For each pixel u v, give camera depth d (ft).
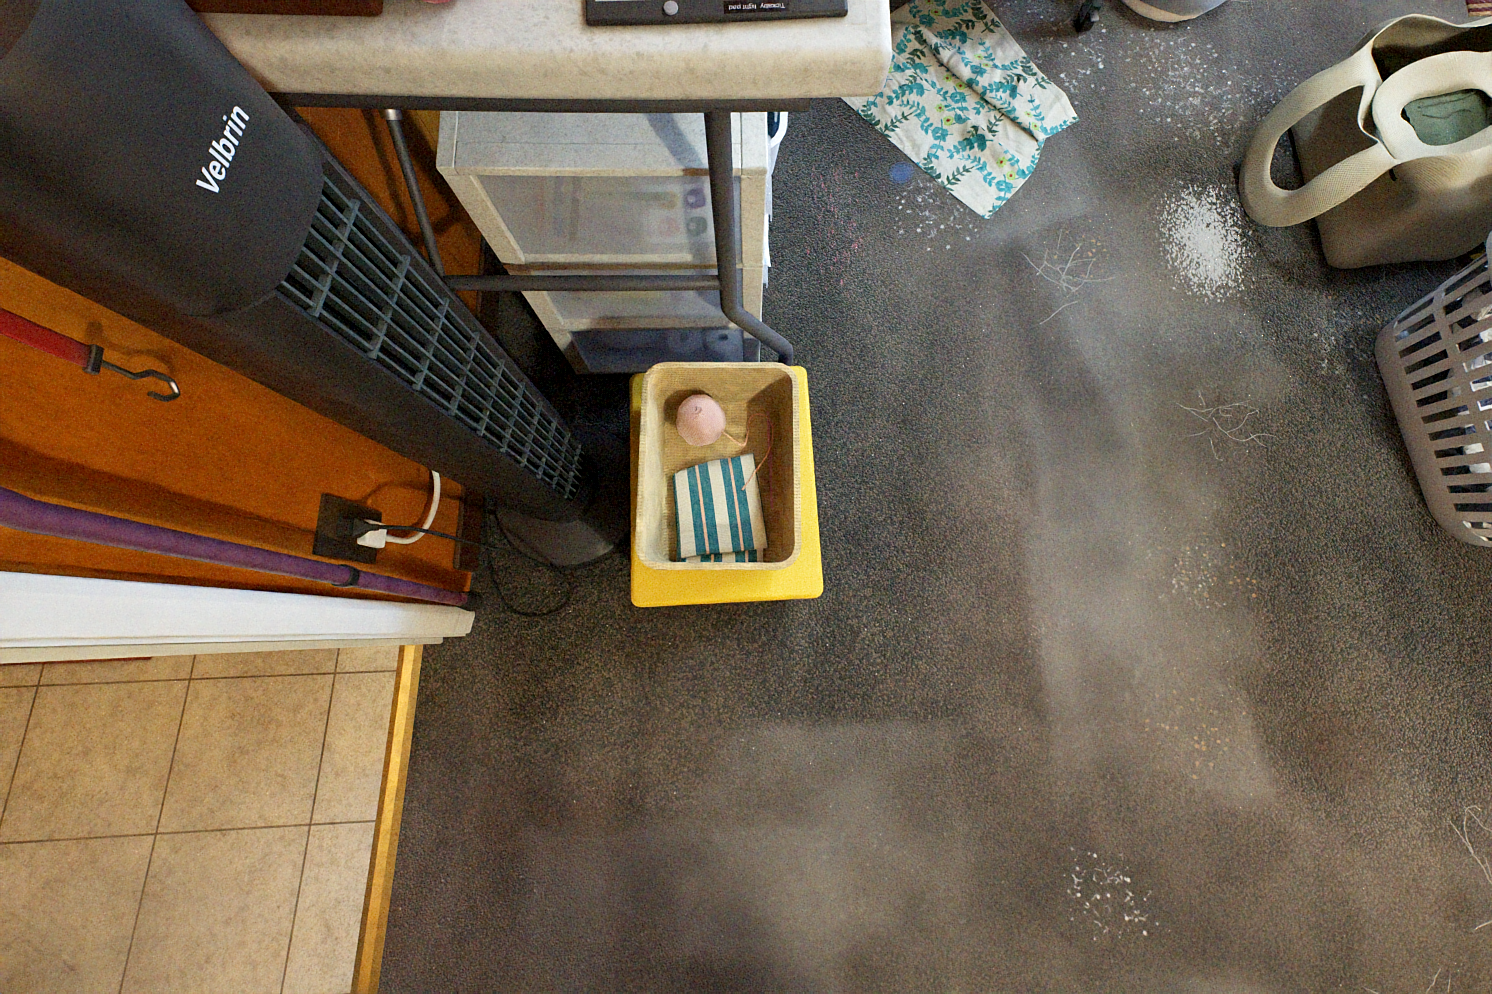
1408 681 3.596
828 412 3.948
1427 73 3.776
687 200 2.873
